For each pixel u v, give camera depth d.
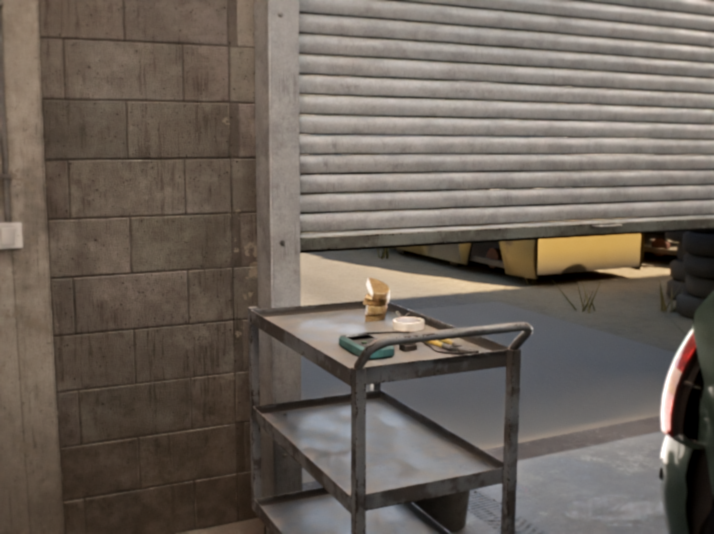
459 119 3.352
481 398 4.851
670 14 3.768
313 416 2.897
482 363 2.279
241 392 3.173
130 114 2.864
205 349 3.089
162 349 3.018
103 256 2.884
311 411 2.951
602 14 3.594
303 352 2.416
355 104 3.136
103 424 2.957
